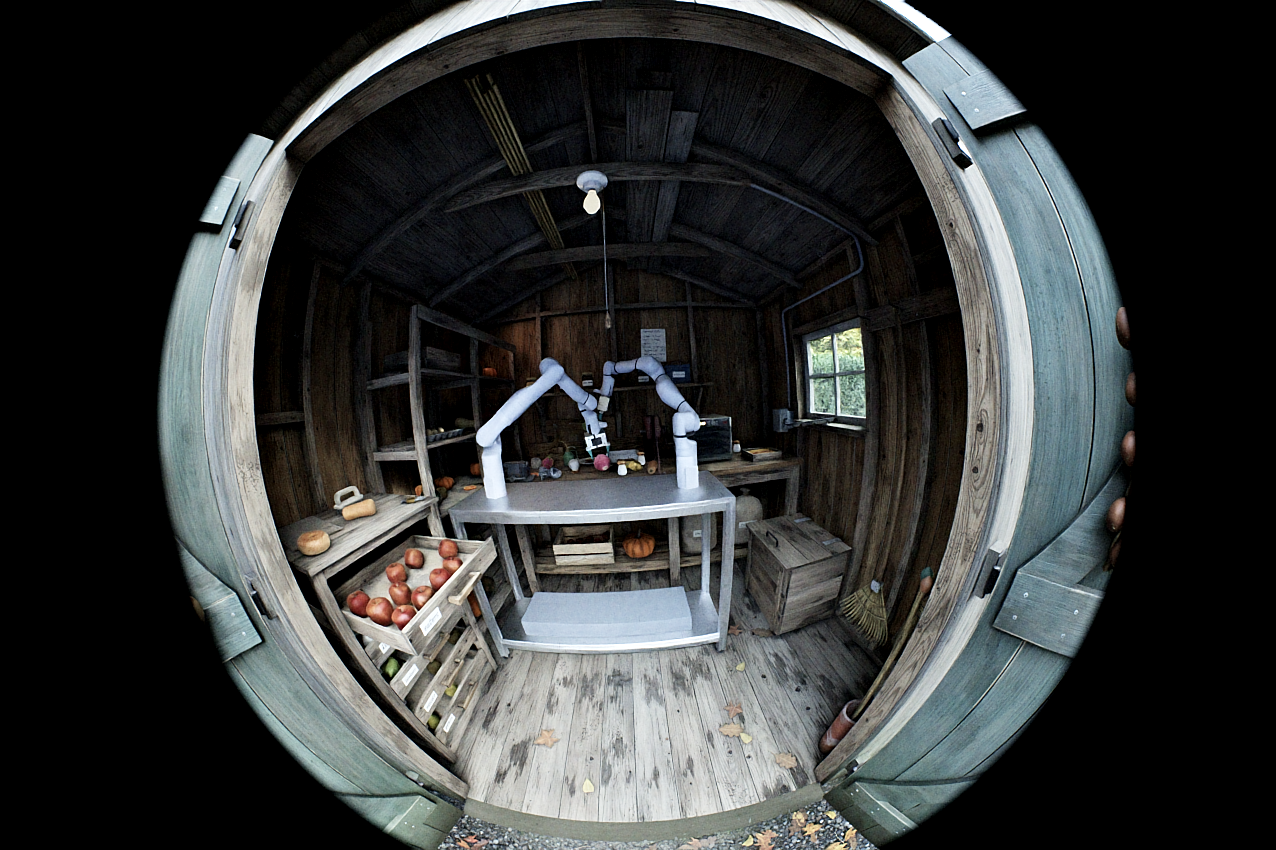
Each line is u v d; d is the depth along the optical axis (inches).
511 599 61.08
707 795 14.69
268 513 7.62
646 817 11.84
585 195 48.43
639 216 46.00
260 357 13.96
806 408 65.02
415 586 23.62
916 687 8.92
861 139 17.98
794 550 46.67
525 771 17.36
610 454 80.00
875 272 35.17
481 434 42.50
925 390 27.76
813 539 49.05
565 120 27.07
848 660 32.51
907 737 6.52
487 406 80.78
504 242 50.95
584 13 4.68
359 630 13.77
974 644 5.93
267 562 6.30
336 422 29.61
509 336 79.45
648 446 74.60
